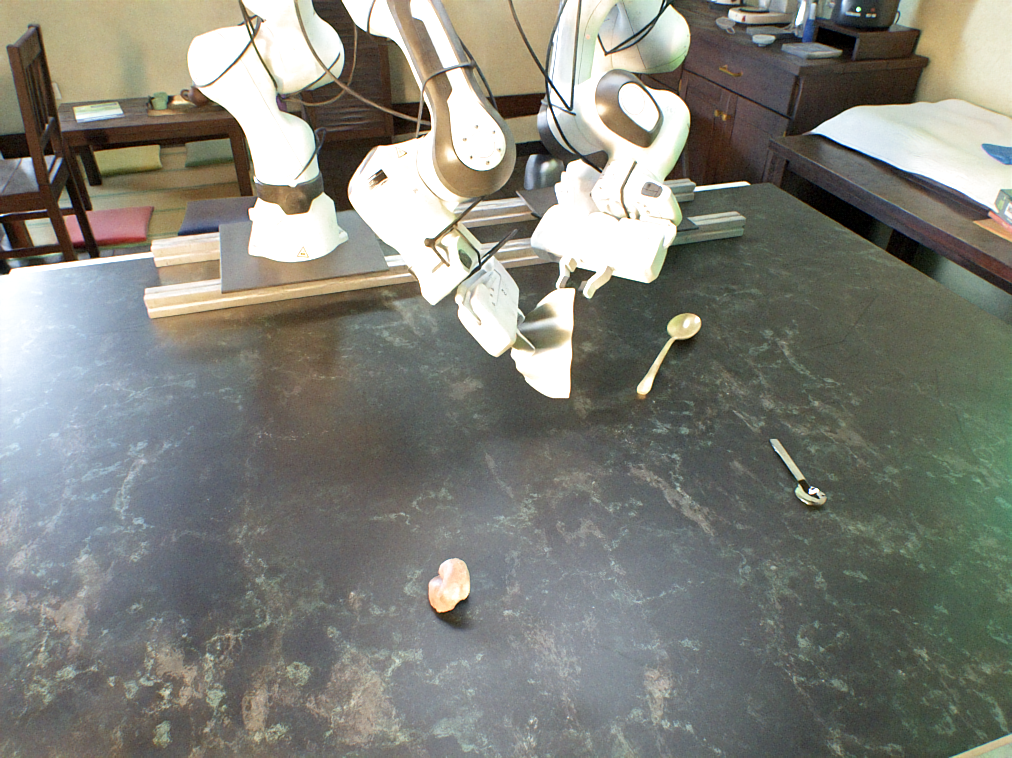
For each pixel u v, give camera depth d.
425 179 0.910
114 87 4.238
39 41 2.734
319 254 1.366
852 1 2.541
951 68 2.575
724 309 1.316
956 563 0.846
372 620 0.778
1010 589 0.816
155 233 3.447
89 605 0.790
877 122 2.269
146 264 1.443
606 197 1.025
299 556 0.848
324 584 0.816
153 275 1.405
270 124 1.213
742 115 2.891
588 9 1.044
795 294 1.363
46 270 1.420
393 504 0.917
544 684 0.720
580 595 0.807
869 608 0.795
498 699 0.707
